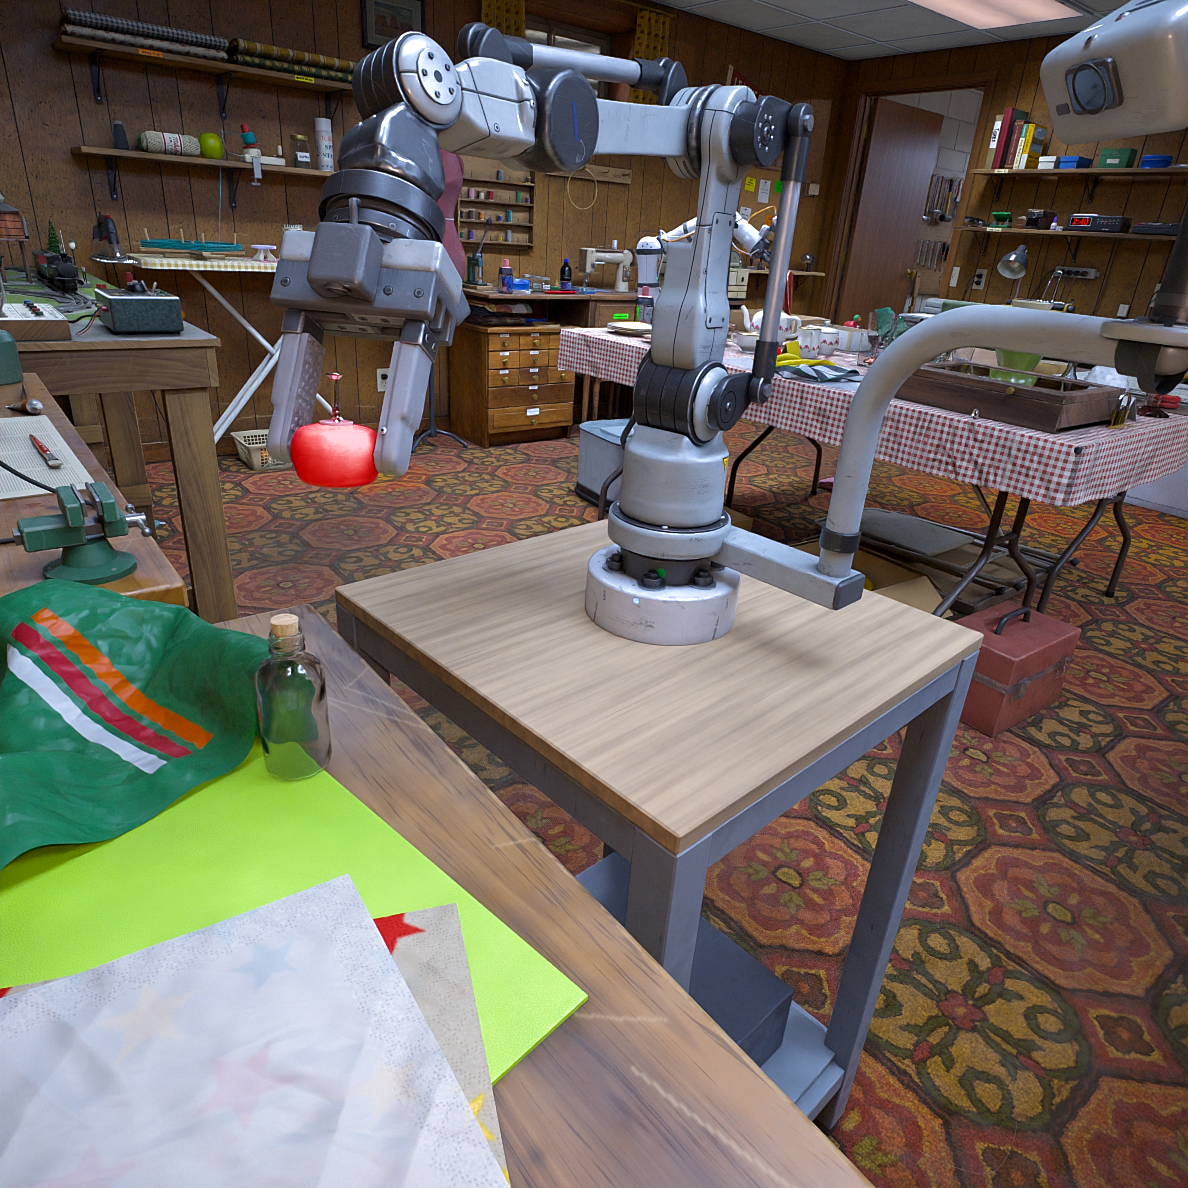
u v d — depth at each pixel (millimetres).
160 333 1743
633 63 576
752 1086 331
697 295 628
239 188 3380
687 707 615
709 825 505
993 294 4858
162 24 3032
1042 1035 1211
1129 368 440
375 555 2739
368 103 382
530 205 4167
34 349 1542
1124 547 2755
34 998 339
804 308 5871
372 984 357
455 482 3560
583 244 4517
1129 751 1939
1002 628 1975
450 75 384
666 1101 323
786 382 2114
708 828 505
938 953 1340
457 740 1798
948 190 6397
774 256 641
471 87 403
